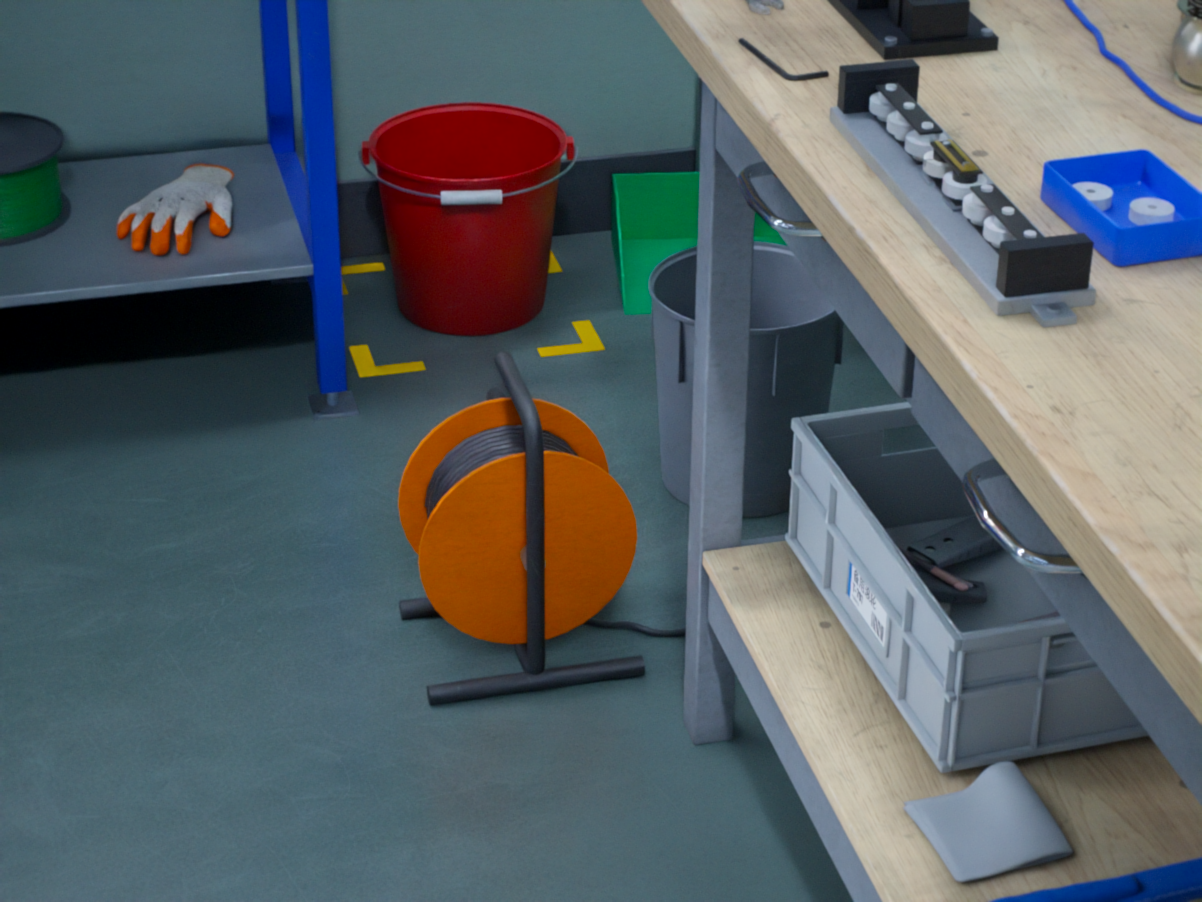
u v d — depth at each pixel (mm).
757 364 2889
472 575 2646
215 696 2687
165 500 3038
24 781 2555
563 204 3678
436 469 2702
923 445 3170
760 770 2581
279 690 2697
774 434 2950
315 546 2950
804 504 2446
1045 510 1461
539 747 2613
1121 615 1374
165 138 3483
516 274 3384
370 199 3595
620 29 3574
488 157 3521
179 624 2806
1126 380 1544
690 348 2906
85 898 2398
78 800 2529
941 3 2009
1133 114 1918
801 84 1966
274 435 3179
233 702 2677
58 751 2599
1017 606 2386
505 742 2620
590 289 3549
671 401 2977
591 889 2416
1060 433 1485
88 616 2818
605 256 3644
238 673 2724
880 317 1873
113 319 3456
